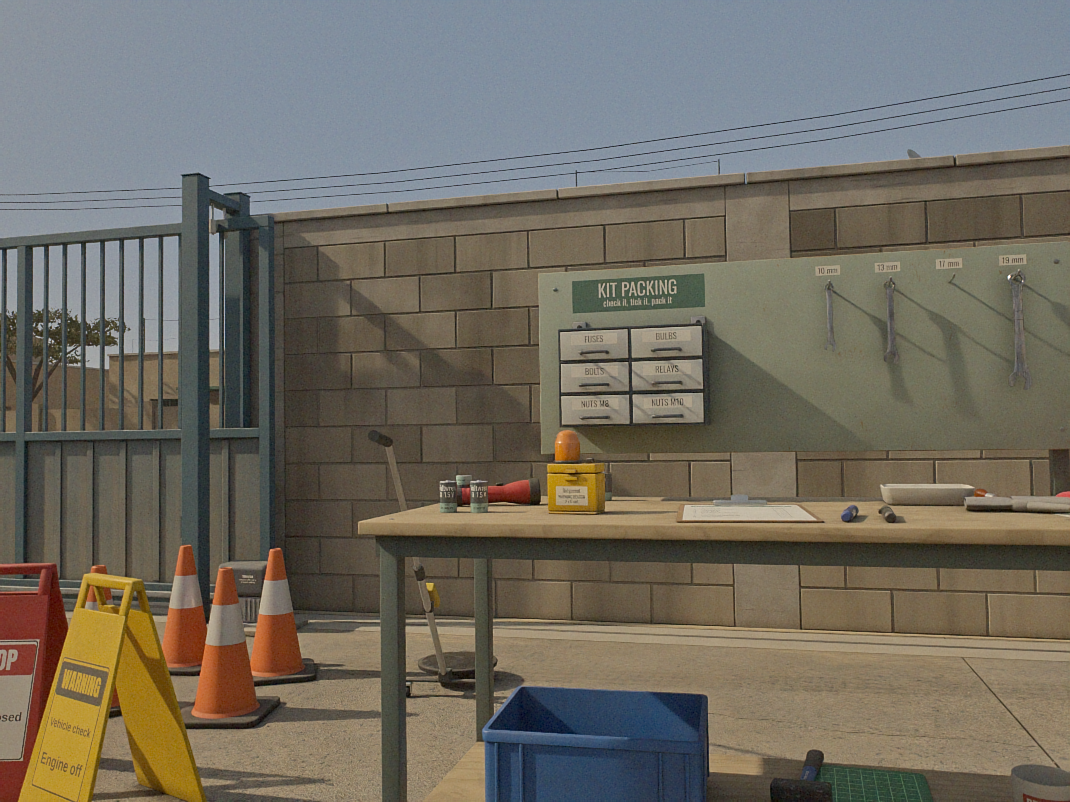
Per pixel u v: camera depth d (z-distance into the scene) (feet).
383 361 15.779
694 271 6.531
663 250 14.612
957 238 13.502
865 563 4.504
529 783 5.270
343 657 12.600
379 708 10.217
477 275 15.396
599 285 6.703
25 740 7.802
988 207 13.409
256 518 15.399
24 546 16.512
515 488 6.045
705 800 5.123
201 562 14.818
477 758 6.419
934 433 6.088
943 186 13.578
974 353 6.043
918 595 13.468
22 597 8.164
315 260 16.179
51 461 16.497
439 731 9.393
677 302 6.553
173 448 15.859
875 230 13.797
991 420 6.002
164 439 15.911
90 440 16.300
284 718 9.907
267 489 15.274
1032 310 5.963
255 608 14.300
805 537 4.493
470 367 15.371
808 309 6.322
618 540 4.820
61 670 7.399
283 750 8.895
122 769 8.448
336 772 8.291
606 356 6.217
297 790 7.882
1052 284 5.939
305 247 16.261
